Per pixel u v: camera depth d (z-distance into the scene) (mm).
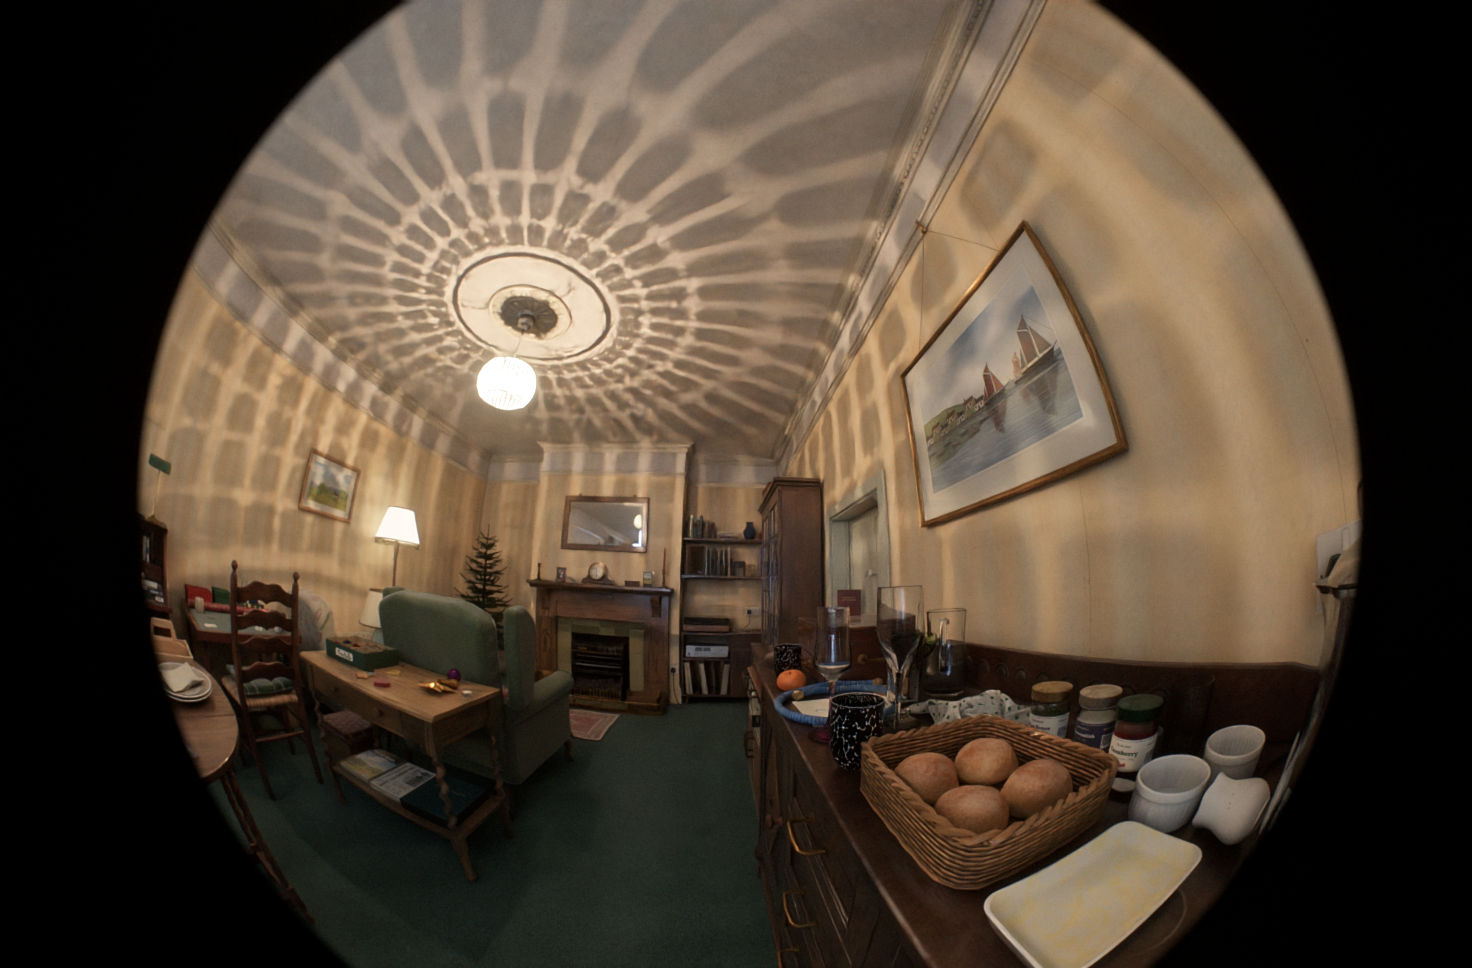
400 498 2475
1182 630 265
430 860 581
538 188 1004
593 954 459
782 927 522
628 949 519
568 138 809
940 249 905
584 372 2482
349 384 1677
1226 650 172
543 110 653
